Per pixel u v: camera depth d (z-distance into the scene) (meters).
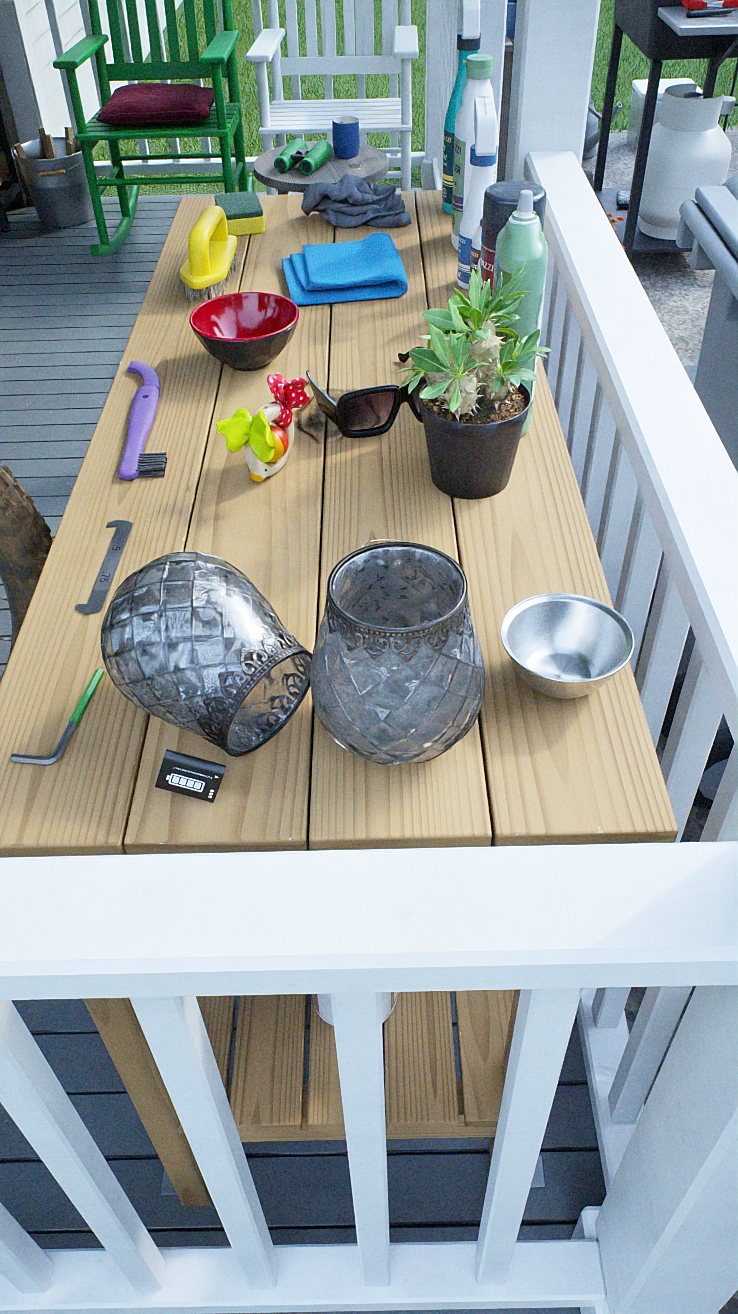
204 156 3.664
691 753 0.908
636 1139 0.939
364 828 0.667
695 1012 0.749
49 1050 1.432
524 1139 0.787
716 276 1.613
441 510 0.935
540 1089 0.719
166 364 1.165
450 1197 1.276
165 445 1.032
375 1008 0.628
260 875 0.583
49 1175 1.308
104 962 0.545
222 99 3.178
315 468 0.993
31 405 2.819
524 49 1.460
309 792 0.707
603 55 5.607
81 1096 1.383
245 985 0.556
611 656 0.754
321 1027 1.167
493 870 0.581
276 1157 1.317
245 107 4.961
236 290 1.316
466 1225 1.263
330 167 2.809
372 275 1.264
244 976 0.549
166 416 1.076
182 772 0.665
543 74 1.481
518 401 0.915
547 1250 1.114
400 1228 1.251
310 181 2.726
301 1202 1.276
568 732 0.726
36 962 0.546
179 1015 0.633
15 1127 1.354
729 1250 0.873
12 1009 0.678
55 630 0.823
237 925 0.559
